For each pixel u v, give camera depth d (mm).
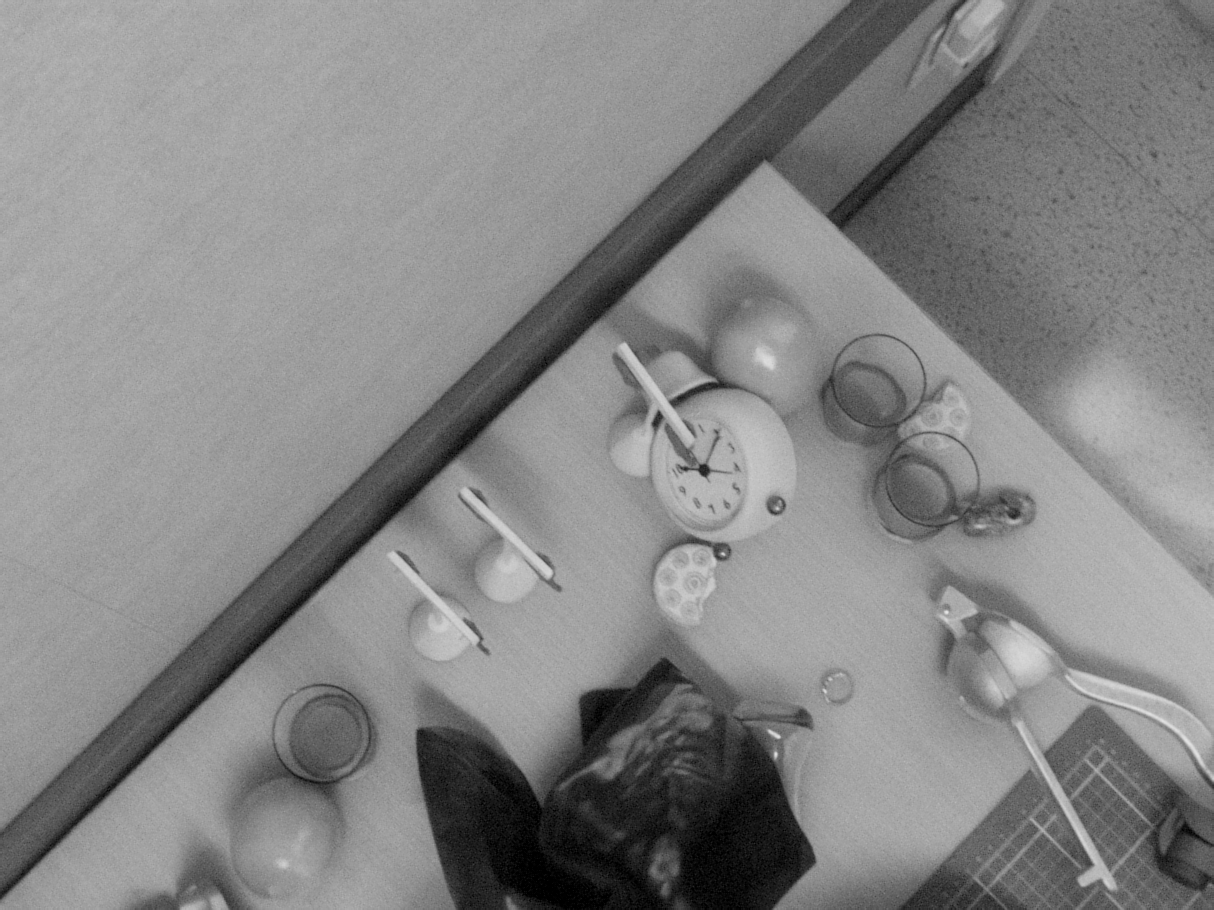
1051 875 1134
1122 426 1942
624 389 1194
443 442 1161
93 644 935
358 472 1114
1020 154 2000
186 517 897
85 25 475
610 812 1113
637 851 1126
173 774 1141
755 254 1213
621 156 1034
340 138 682
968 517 1165
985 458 1189
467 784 1068
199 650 1102
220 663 1134
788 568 1173
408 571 1035
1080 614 1170
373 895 1129
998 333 1960
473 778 1080
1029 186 1993
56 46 471
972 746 1153
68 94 496
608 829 1117
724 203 1220
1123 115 2012
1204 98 2018
